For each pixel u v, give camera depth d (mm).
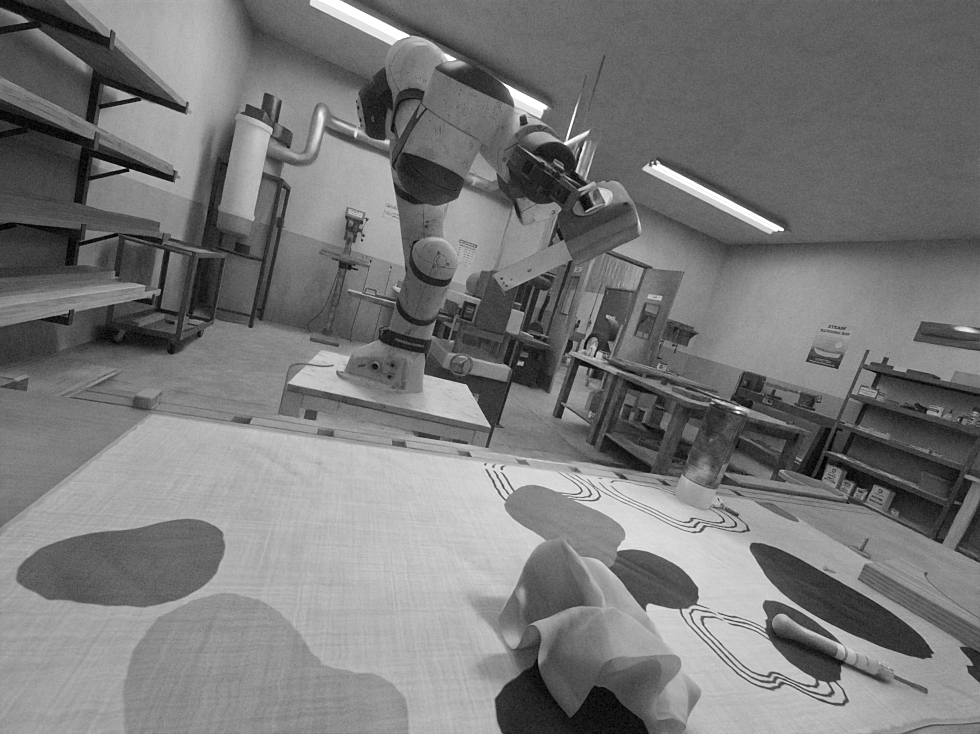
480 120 546
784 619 418
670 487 796
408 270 991
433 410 973
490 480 586
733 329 7133
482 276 2876
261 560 321
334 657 261
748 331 6865
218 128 4402
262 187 4654
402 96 670
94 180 2608
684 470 743
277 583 304
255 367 3505
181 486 377
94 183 2615
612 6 2889
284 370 3657
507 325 2878
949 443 4398
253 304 4774
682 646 366
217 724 207
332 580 322
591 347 4753
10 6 1608
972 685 434
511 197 571
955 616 531
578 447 4010
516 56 3814
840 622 484
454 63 523
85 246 2677
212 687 223
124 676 215
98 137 1801
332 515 402
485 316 2750
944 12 2216
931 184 3817
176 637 244
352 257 5247
